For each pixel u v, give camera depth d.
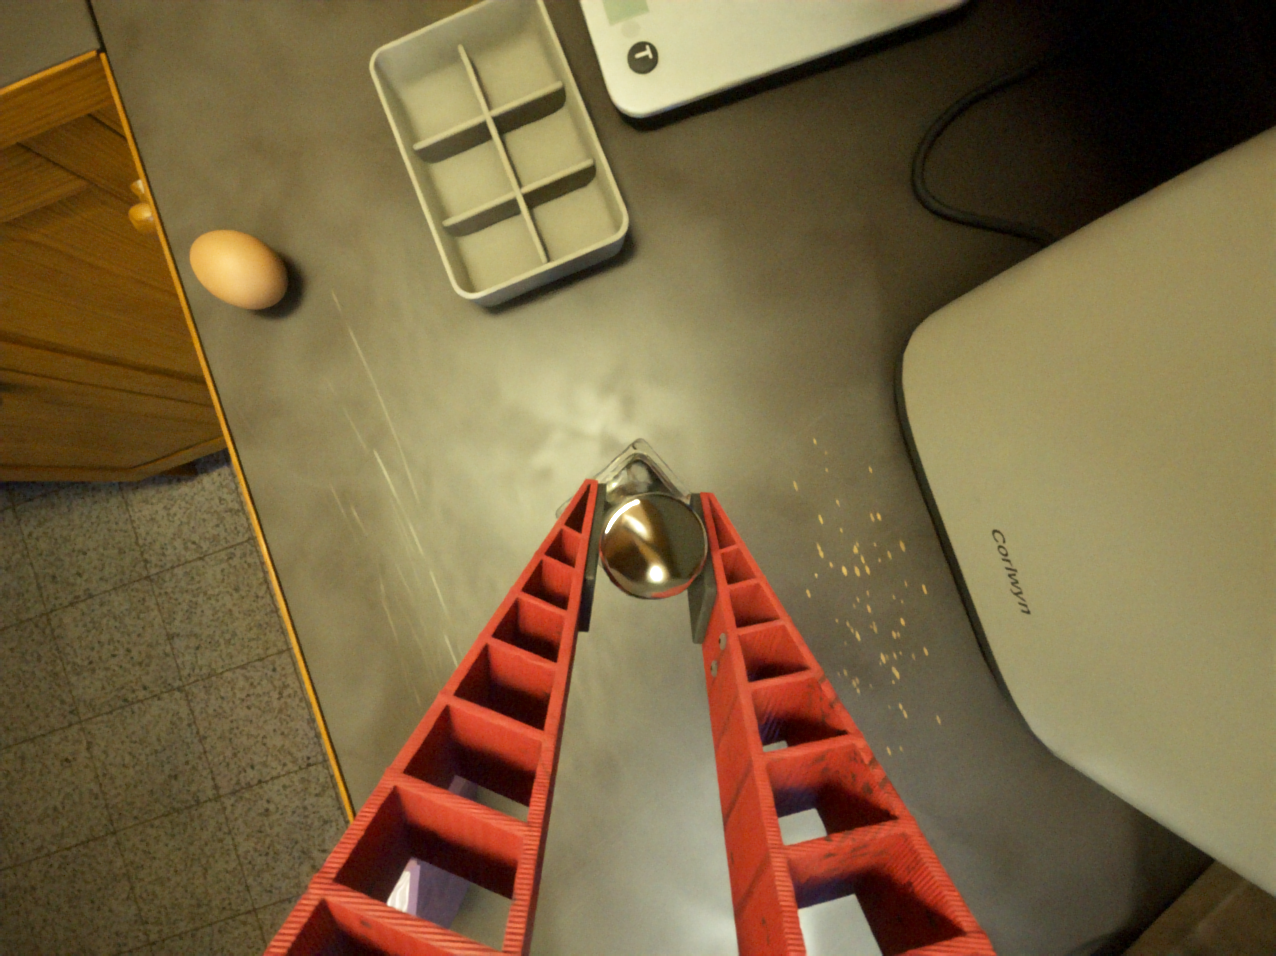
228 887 1.257
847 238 0.296
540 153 0.303
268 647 1.262
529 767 0.060
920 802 0.289
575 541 0.092
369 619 0.308
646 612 0.299
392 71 0.293
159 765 1.272
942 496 0.267
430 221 0.278
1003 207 0.292
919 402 0.263
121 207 0.450
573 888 0.298
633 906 0.296
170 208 0.319
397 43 0.281
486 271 0.303
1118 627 0.184
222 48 0.318
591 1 0.288
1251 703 0.148
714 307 0.300
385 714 0.306
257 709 1.261
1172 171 0.285
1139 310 0.145
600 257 0.290
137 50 0.321
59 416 0.748
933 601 0.290
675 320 0.301
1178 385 0.139
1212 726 0.162
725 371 0.299
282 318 0.314
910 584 0.291
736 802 0.062
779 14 0.282
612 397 0.302
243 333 0.315
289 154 0.315
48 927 1.280
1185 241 0.134
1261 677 0.143
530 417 0.304
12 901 1.286
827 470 0.295
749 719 0.062
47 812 1.285
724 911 0.294
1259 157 0.123
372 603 0.308
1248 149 0.129
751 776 0.057
